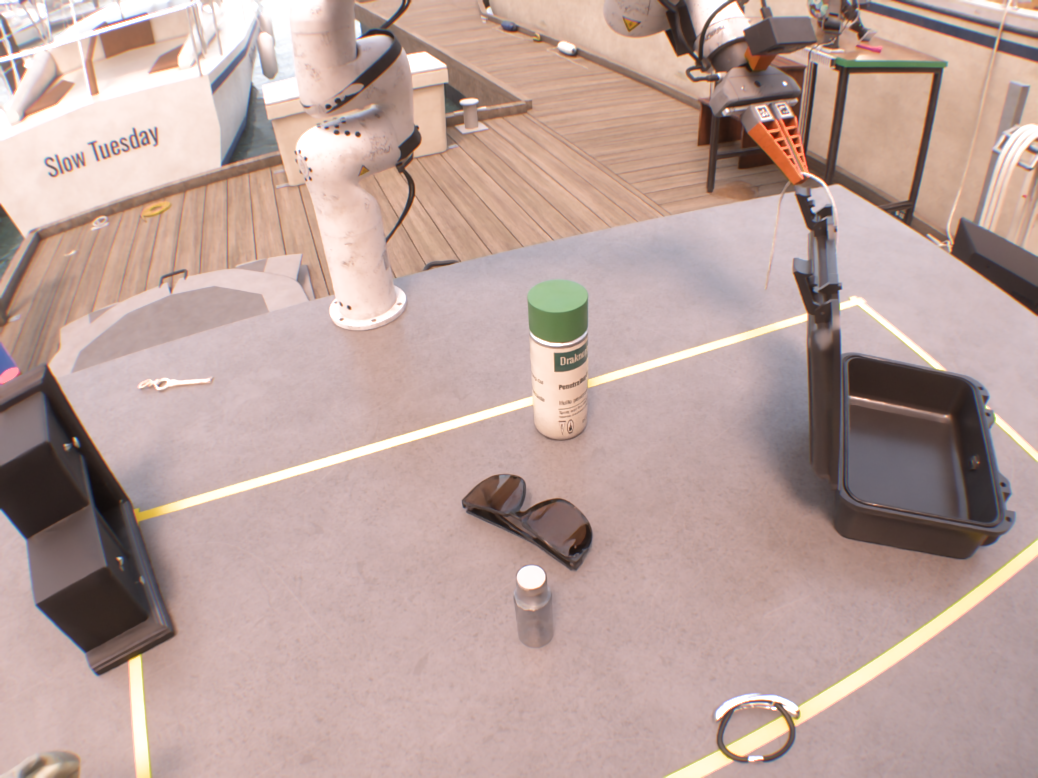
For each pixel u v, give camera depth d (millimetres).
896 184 3281
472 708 564
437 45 6243
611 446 809
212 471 803
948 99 2757
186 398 918
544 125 4229
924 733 496
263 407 895
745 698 535
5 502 540
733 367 912
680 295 1056
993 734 481
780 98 705
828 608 615
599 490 757
